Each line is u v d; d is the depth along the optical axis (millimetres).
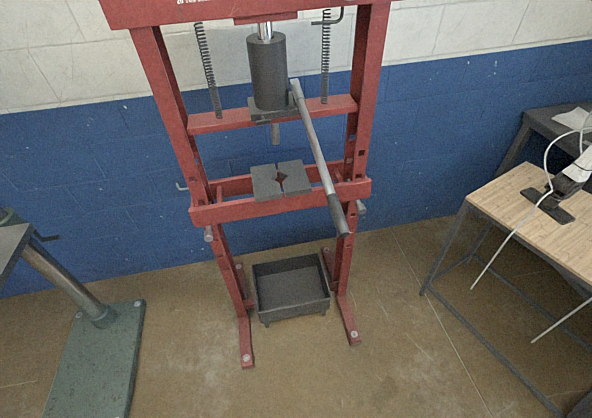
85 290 1575
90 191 1552
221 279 2016
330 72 1369
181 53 1197
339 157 1718
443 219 2295
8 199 1493
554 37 1465
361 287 1932
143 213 1720
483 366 1581
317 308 1684
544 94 1693
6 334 1811
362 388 1536
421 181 1991
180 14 698
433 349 1651
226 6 705
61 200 1555
